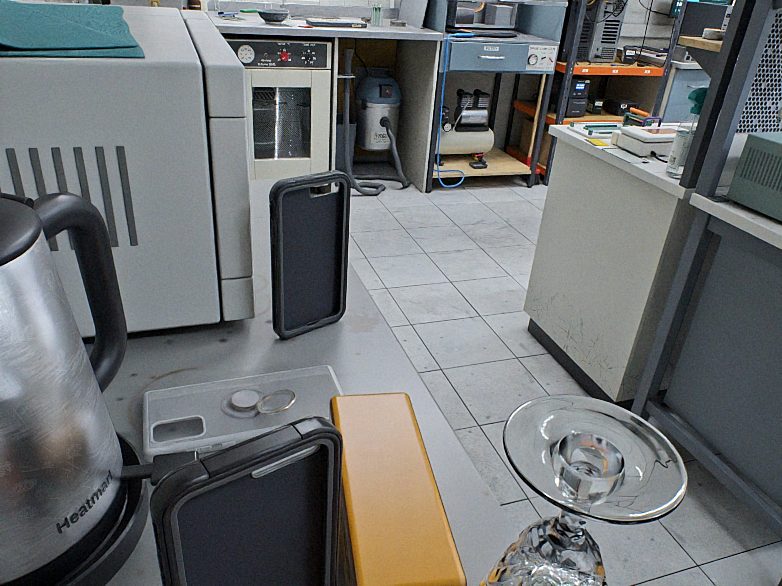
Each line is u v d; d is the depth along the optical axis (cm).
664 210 165.4
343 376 57.7
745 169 143.6
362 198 356.8
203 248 57.4
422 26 353.2
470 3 367.6
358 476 40.4
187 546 26.4
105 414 38.7
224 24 294.0
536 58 352.2
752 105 145.6
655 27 439.3
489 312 251.0
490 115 431.2
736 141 147.0
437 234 318.0
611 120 393.8
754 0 136.3
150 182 53.0
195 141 52.6
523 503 163.3
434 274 277.6
